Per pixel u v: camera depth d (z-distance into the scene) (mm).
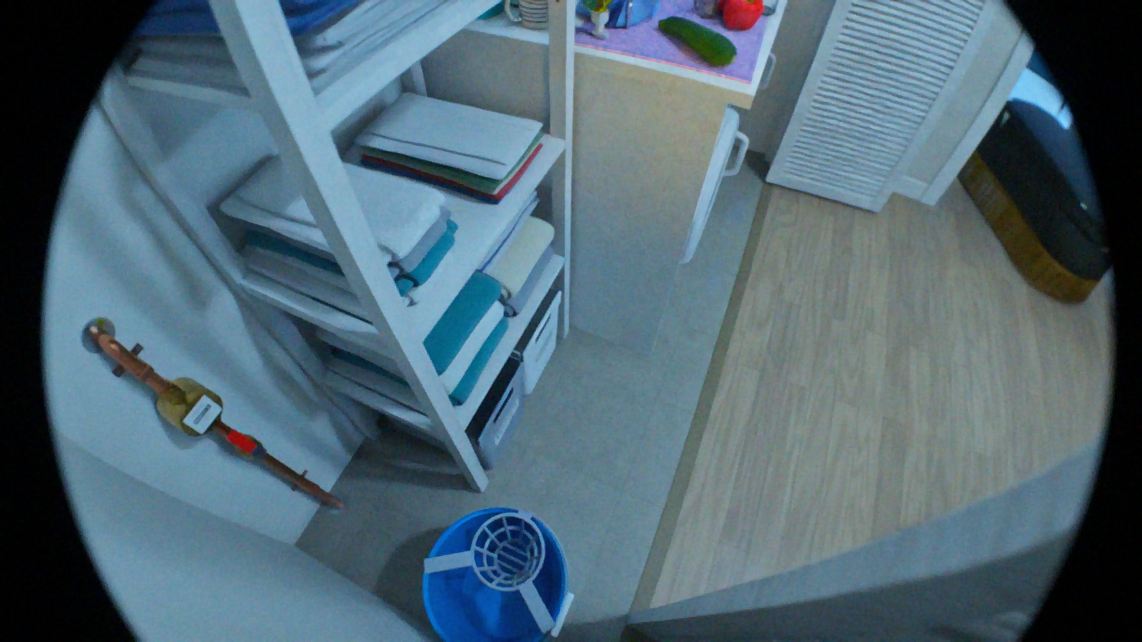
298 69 340
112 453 630
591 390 1464
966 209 2033
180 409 670
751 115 2053
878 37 1436
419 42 461
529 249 1067
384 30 442
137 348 631
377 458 1324
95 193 501
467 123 859
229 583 488
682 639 802
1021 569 138
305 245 658
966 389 1498
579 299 1449
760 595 356
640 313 1378
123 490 548
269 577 647
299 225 629
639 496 1288
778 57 1811
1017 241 1810
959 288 1753
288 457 1059
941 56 1400
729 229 1878
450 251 744
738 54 844
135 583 299
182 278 676
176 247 649
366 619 761
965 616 186
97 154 484
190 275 688
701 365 1525
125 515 450
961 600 176
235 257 722
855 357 1559
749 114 2054
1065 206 1542
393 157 847
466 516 998
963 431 1411
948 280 1774
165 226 621
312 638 478
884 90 1558
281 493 1072
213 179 670
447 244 701
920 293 1729
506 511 1014
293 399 1017
